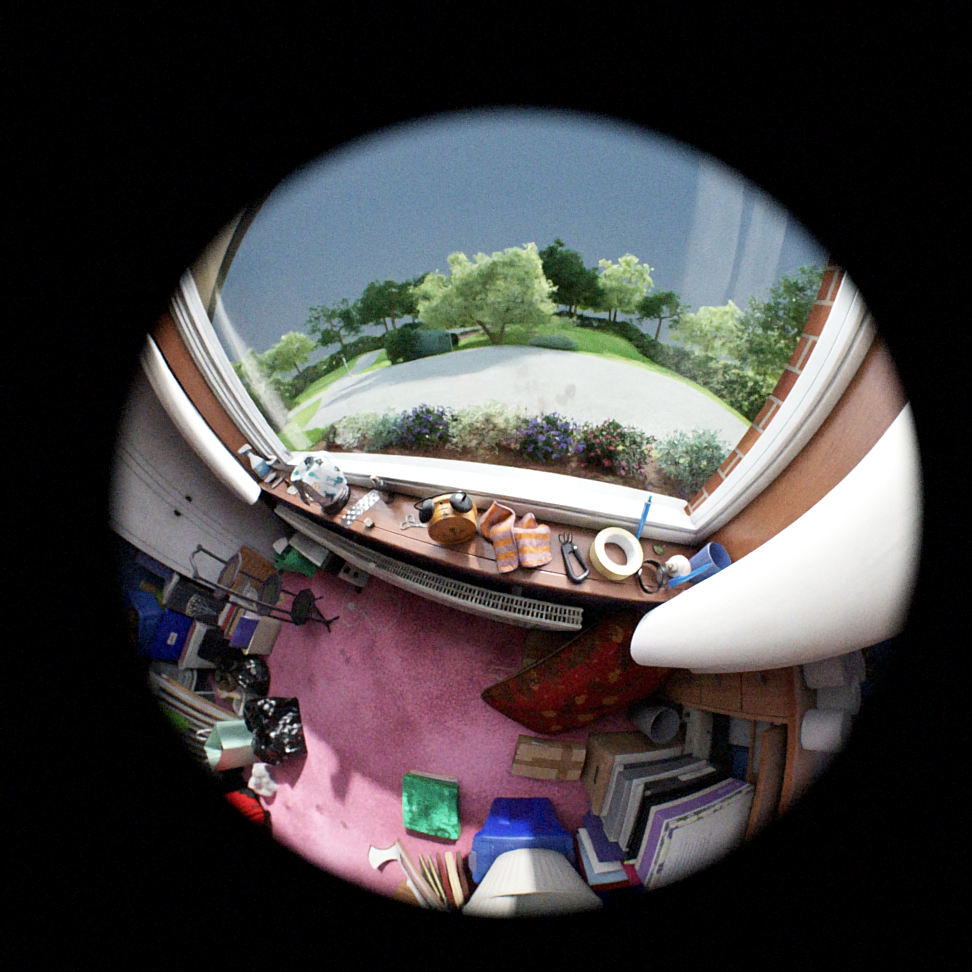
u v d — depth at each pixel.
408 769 0.375
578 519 0.425
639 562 0.344
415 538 0.426
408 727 0.527
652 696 0.602
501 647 0.832
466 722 0.582
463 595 0.519
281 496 0.540
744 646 0.088
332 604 0.884
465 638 0.855
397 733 0.494
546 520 0.458
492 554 0.404
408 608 0.936
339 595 0.929
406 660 0.752
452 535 0.394
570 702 0.429
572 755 0.424
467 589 0.523
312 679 0.555
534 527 0.395
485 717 0.605
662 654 0.203
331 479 0.423
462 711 0.616
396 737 0.479
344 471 0.517
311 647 0.676
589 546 0.413
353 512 0.470
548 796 0.326
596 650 0.431
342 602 0.903
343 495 0.487
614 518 0.405
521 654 0.809
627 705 0.408
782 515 0.160
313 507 0.493
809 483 0.108
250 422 0.378
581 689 0.422
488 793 0.339
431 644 0.821
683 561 0.325
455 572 0.590
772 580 0.084
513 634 0.875
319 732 0.365
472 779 0.386
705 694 0.348
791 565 0.068
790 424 0.117
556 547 0.414
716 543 0.295
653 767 0.231
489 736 0.542
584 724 0.447
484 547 0.415
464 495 0.333
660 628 0.236
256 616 0.549
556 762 0.408
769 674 0.173
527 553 0.352
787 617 0.057
